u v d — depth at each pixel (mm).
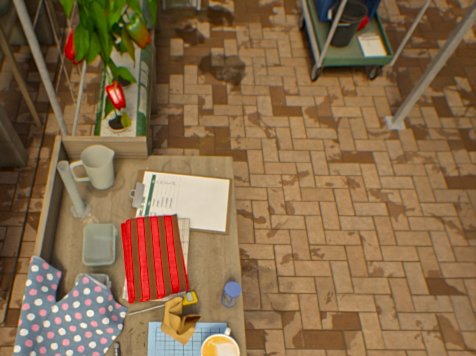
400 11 2884
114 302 935
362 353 1782
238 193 2159
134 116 1623
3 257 1970
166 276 985
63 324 897
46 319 886
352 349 1789
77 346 908
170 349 912
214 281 992
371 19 2511
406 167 2258
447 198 2167
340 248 2019
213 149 2294
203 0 2918
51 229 1010
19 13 1004
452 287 1933
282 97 2491
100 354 902
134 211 1075
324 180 2209
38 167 2218
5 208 2096
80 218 1067
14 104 2428
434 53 2689
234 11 2872
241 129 2368
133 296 960
